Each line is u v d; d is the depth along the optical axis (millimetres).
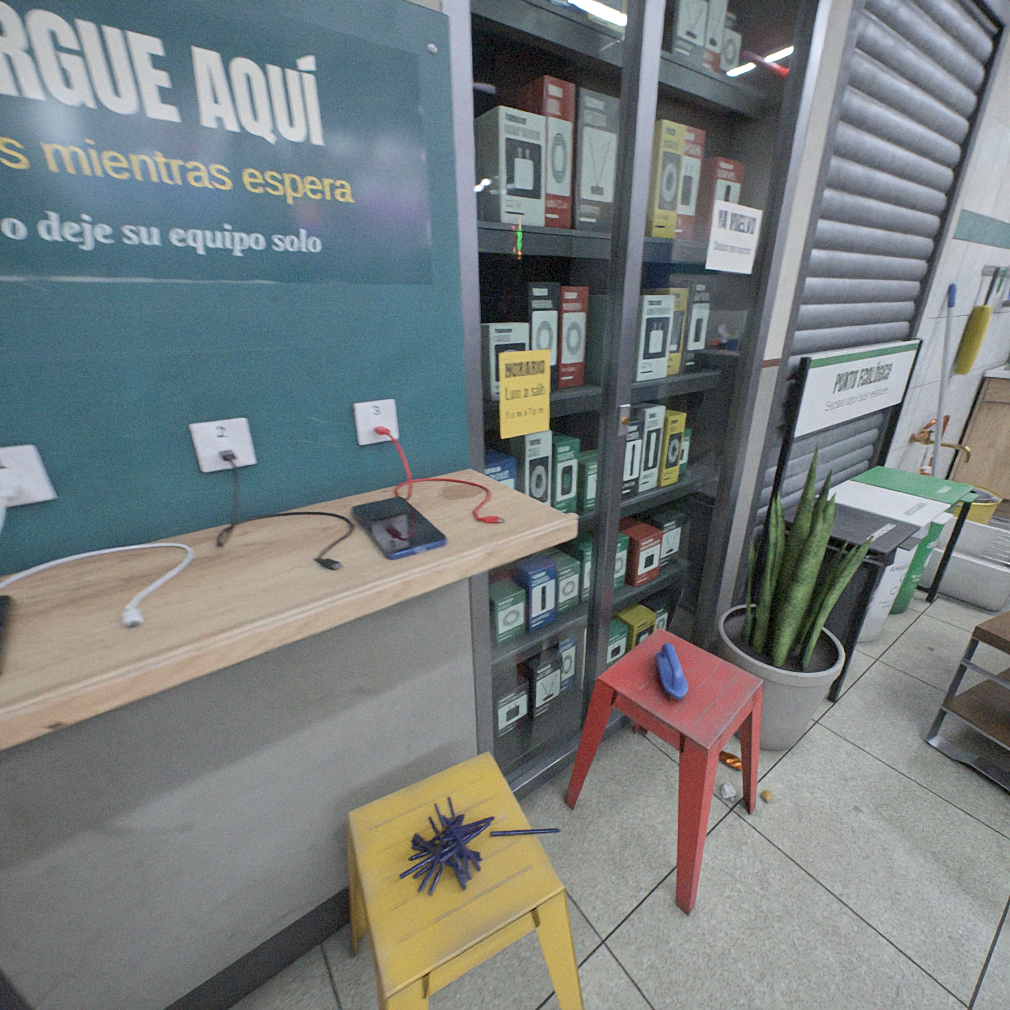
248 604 464
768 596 1373
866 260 1589
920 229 1764
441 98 628
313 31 531
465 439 815
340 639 839
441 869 758
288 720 828
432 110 627
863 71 1250
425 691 997
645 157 902
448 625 977
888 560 1564
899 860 1192
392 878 759
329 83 554
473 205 738
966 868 1173
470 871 767
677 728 1019
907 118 1481
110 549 564
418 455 772
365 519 620
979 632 1330
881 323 1845
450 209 680
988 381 2852
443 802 873
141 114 474
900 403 2106
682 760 1022
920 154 1600
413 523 608
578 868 1183
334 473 700
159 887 784
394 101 598
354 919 944
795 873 1167
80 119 451
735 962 1012
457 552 543
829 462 1969
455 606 973
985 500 2566
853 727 1562
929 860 1191
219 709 750
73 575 518
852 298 1618
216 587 493
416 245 667
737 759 1434
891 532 1581
